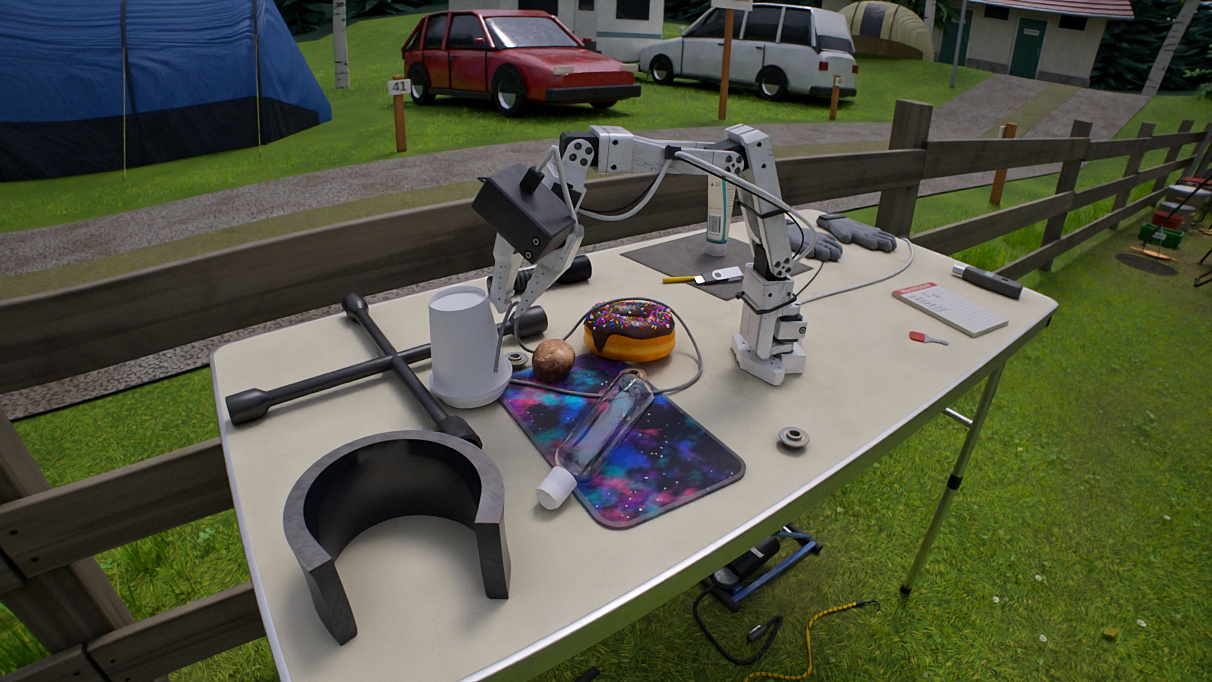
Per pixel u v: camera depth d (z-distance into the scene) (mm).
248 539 408
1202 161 6642
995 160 2047
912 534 1406
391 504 435
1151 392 2024
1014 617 1156
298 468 485
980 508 1478
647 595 398
